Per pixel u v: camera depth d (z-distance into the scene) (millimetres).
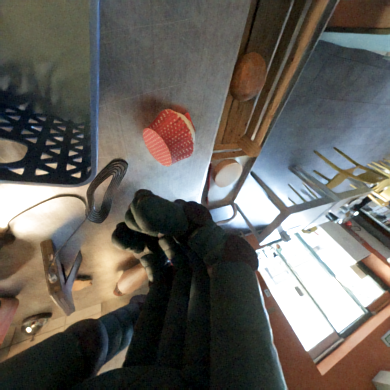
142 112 204
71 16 128
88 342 59
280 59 345
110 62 160
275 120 492
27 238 289
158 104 204
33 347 51
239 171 595
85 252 387
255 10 299
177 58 177
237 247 50
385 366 2496
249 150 465
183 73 189
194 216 53
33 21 123
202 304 52
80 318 754
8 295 405
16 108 153
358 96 1715
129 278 502
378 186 3342
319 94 1502
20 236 280
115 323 72
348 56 1316
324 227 4471
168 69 181
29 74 143
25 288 409
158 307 76
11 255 306
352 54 1316
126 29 148
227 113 423
